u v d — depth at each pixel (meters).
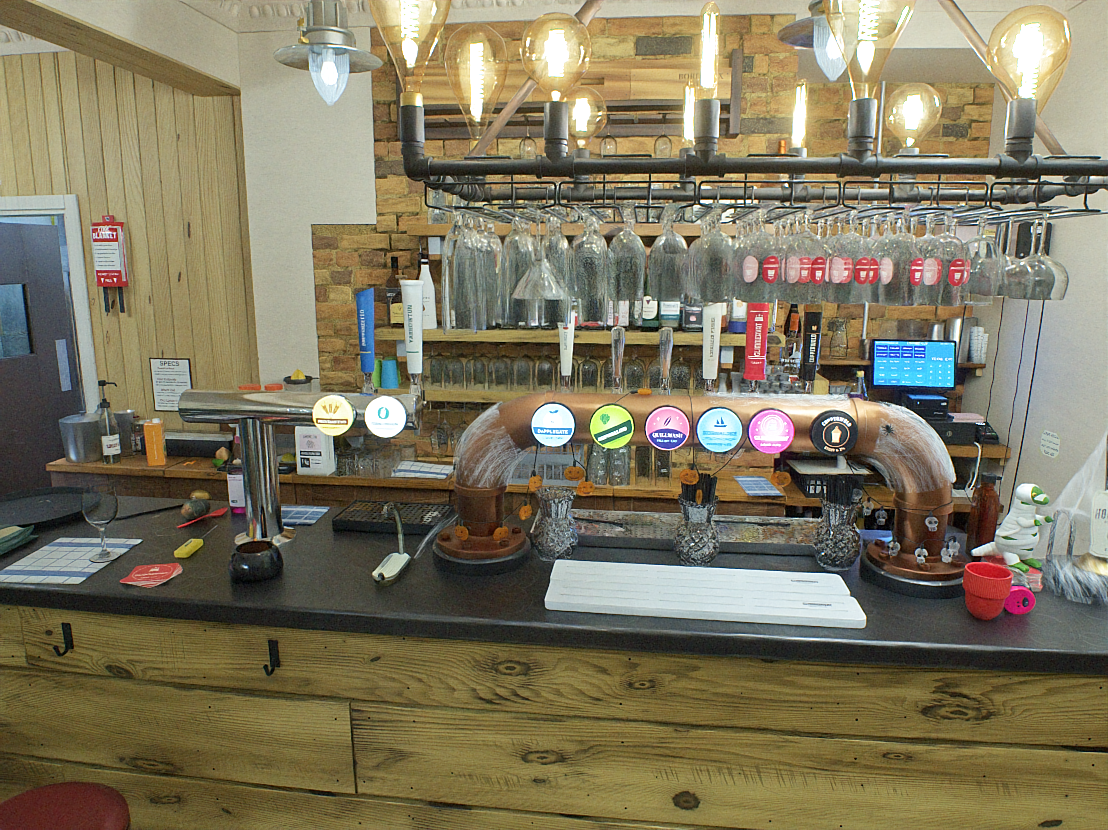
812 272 1.288
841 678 1.418
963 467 3.525
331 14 2.235
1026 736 1.398
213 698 1.600
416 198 3.114
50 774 1.703
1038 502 1.512
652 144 2.959
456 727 1.543
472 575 1.628
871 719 1.428
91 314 3.505
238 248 3.352
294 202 3.177
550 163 1.254
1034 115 1.149
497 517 1.686
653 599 1.476
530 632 1.420
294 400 1.711
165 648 1.588
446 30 2.963
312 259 3.221
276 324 3.298
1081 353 2.578
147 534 1.856
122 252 3.389
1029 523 1.512
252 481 1.755
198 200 3.329
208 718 1.613
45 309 4.327
